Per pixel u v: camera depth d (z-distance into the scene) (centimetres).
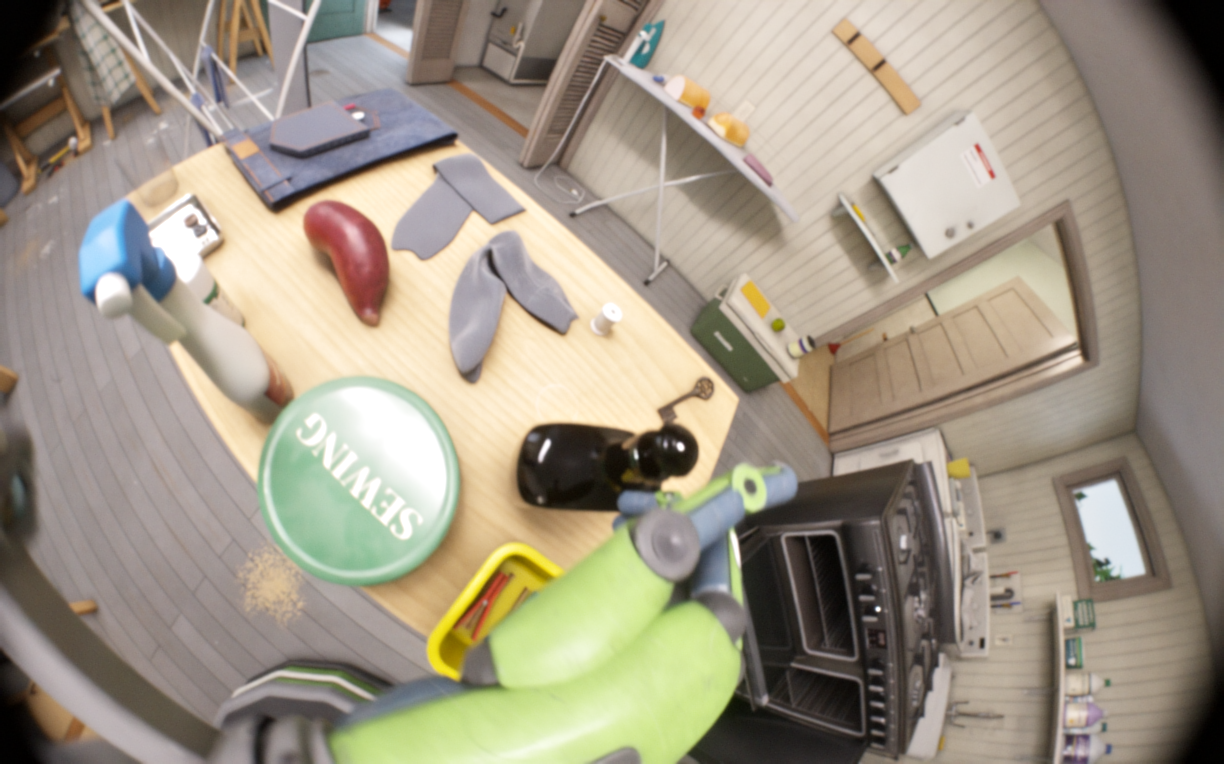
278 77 42.0
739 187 144.1
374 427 21.4
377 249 26.4
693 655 5.6
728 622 6.6
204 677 30.7
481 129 161.7
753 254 167.0
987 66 39.5
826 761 51.7
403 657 68.5
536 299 39.9
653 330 50.9
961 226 81.2
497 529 29.8
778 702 86.5
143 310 5.5
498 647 5.3
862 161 101.8
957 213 79.3
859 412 223.0
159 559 35.2
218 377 13.4
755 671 66.1
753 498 10.1
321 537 16.7
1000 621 87.0
